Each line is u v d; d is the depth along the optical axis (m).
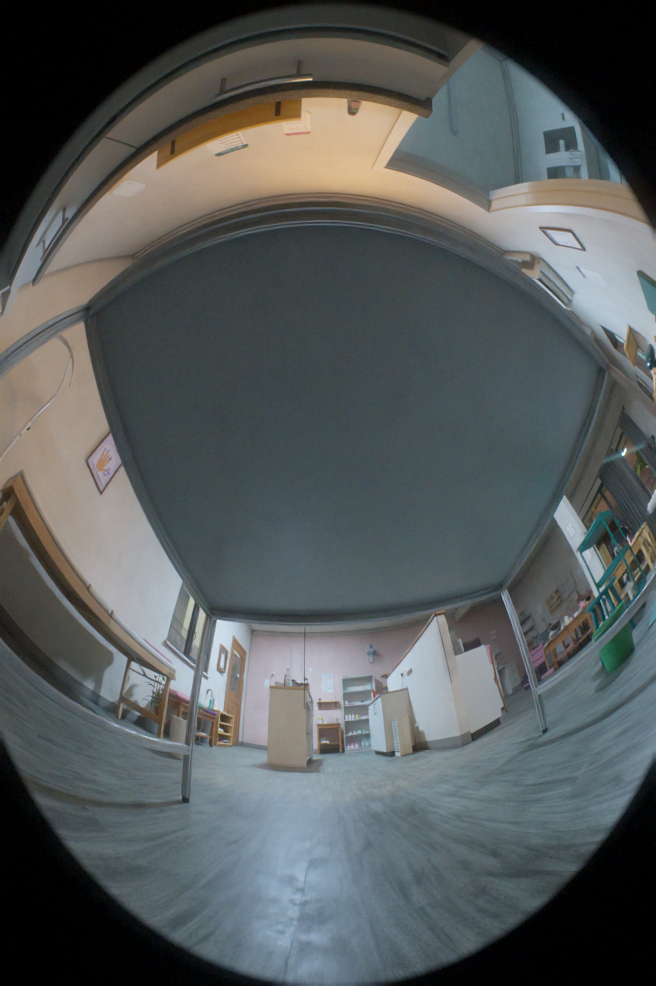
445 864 0.124
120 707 0.980
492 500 0.628
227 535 0.647
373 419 0.472
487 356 0.384
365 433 0.490
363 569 0.770
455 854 0.139
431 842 0.221
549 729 0.426
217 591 0.835
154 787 0.323
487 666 1.656
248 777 1.045
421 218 0.228
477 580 0.923
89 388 1.046
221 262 0.276
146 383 0.370
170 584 2.442
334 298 0.337
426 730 1.898
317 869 0.192
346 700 4.613
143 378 0.362
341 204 0.223
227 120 0.237
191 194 0.748
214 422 0.449
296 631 5.826
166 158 0.251
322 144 0.588
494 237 1.163
